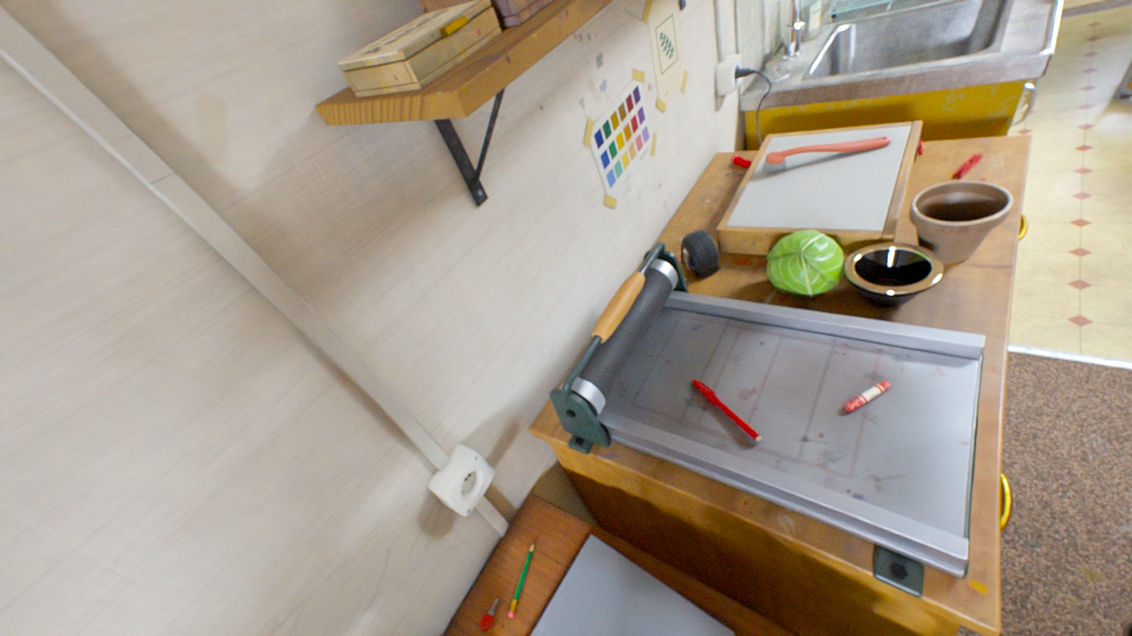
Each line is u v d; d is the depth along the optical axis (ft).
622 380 2.619
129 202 1.269
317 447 1.750
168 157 1.311
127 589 1.415
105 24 1.205
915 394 2.103
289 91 1.502
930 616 1.865
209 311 1.427
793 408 2.209
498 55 1.313
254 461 1.594
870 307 2.616
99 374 1.281
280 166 1.509
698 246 3.026
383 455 1.979
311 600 1.847
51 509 1.270
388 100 1.338
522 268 2.475
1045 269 5.720
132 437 1.352
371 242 1.780
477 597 2.474
